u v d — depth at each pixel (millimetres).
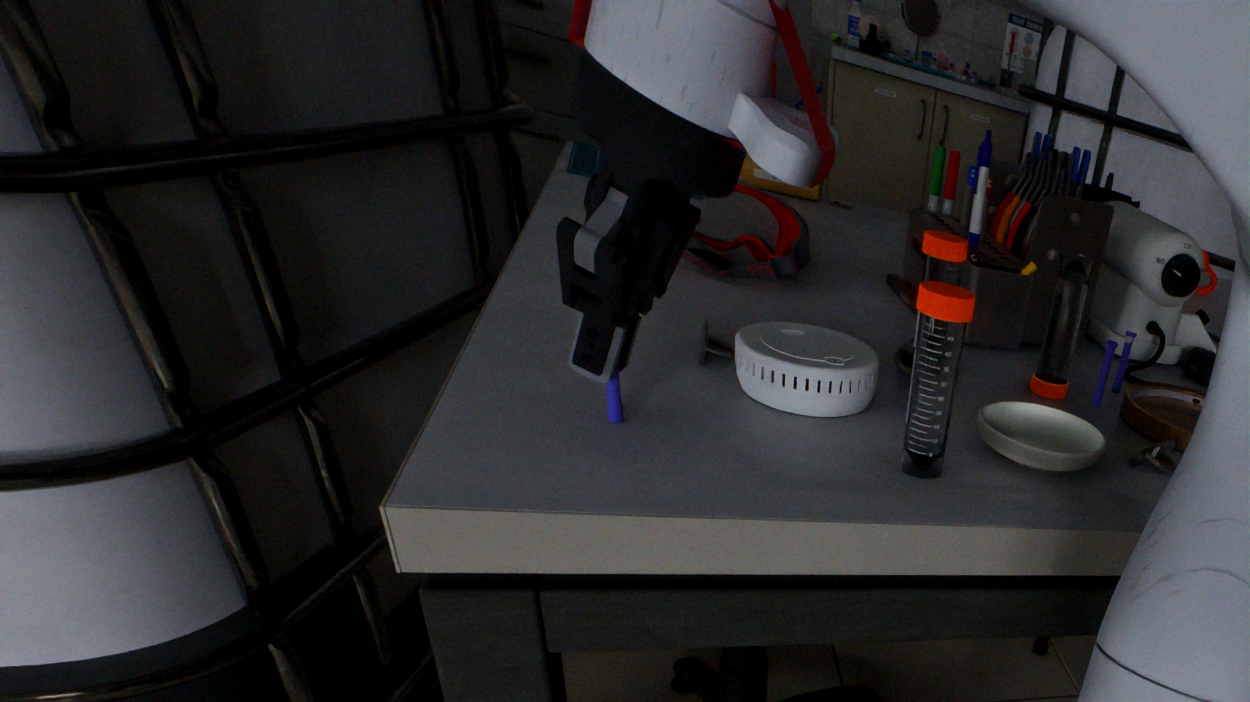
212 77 740
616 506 423
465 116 1095
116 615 767
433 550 394
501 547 405
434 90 1079
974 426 638
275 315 835
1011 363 796
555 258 710
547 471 434
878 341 749
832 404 574
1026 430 640
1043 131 2011
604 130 384
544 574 441
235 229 791
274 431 871
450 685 440
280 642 891
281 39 839
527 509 401
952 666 1617
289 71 851
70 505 713
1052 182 817
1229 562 317
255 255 806
